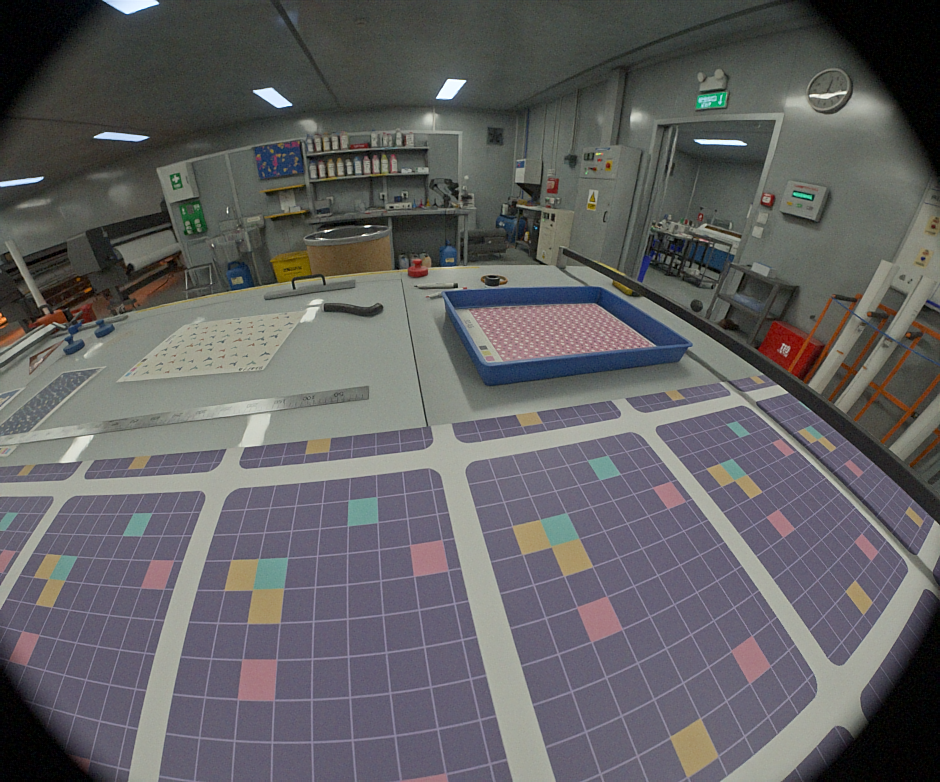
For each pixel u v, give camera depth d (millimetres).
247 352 587
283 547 270
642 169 2770
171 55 1554
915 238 749
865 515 249
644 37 1720
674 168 6320
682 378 525
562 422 427
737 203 5607
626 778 121
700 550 260
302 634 207
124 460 336
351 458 370
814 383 1401
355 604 233
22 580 170
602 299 802
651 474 347
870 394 1146
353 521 301
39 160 2301
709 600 217
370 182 3437
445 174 3592
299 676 180
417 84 3645
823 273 1347
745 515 285
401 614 229
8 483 261
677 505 308
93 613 175
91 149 2901
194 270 3479
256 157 2892
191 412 427
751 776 98
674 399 471
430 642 211
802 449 362
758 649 171
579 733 151
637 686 172
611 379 517
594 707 164
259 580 240
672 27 1453
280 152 2936
